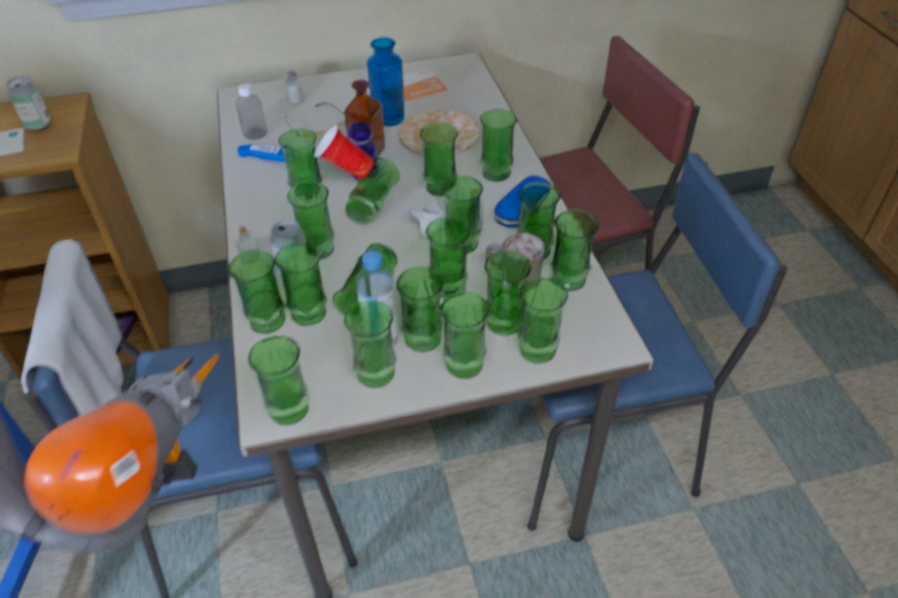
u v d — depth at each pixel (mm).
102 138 2063
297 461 1555
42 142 1833
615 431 2153
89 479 801
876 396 2226
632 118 2076
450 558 1895
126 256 2083
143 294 2197
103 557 1910
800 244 2697
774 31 2429
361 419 1293
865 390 2242
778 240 2714
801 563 1873
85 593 1845
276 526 1962
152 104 2092
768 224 2776
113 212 2033
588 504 1794
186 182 2290
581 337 1417
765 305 1527
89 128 1951
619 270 2616
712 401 1709
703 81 2500
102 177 1988
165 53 2002
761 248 1459
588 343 1406
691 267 2622
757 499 1998
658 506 1987
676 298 2518
